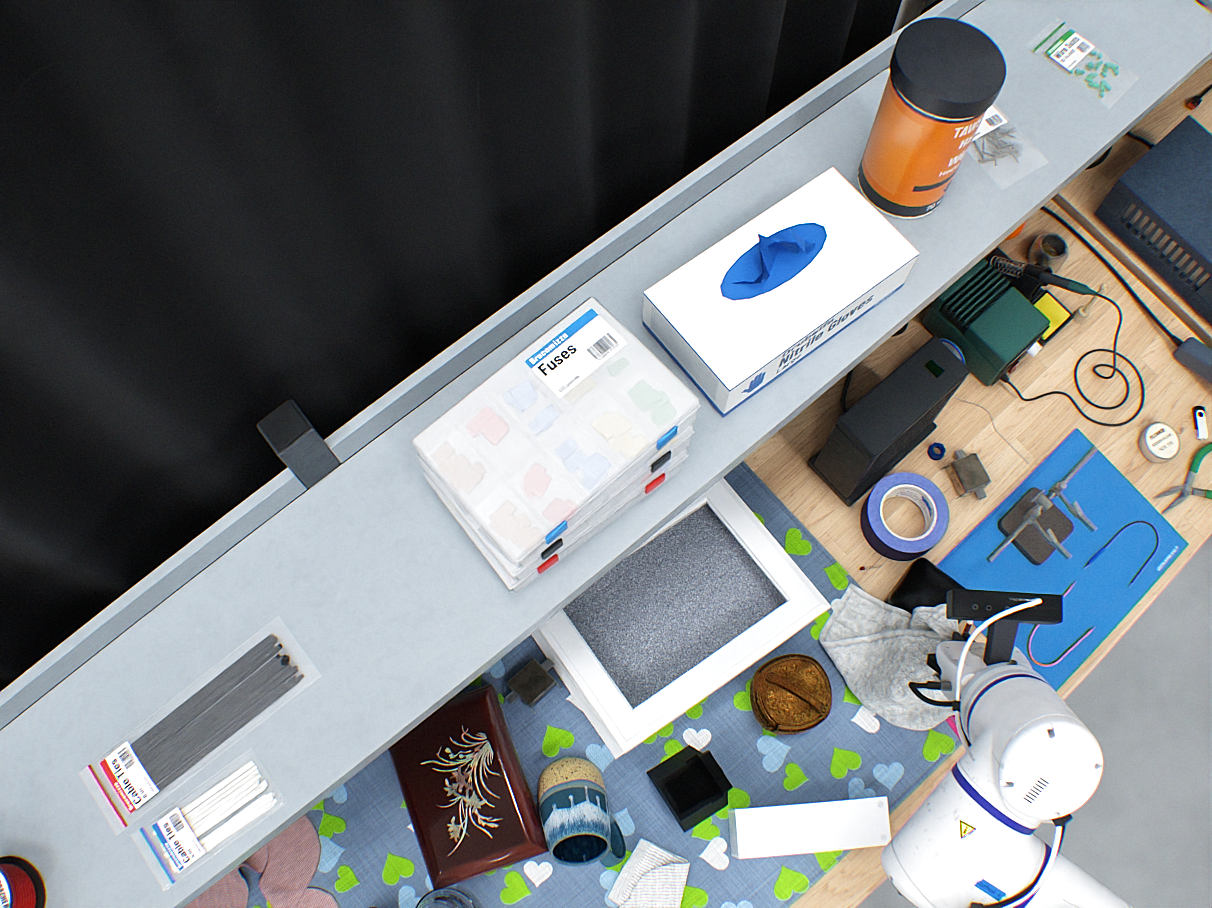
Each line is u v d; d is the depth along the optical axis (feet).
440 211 3.319
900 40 2.808
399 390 3.011
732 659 3.911
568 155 3.595
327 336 3.407
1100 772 2.703
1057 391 4.860
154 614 2.909
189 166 2.453
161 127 2.299
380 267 3.671
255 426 3.743
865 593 4.516
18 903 2.494
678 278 3.033
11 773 2.735
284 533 2.994
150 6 1.947
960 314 4.746
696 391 3.130
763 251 3.002
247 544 2.984
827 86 3.395
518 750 4.293
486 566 2.946
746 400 3.113
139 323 2.776
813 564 4.587
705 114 4.391
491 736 4.046
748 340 2.953
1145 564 4.519
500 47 3.072
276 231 2.809
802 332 2.959
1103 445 4.763
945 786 2.933
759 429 3.080
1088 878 2.820
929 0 9.448
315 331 3.353
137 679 2.838
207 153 2.409
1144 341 4.965
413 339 4.238
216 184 2.528
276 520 3.010
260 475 3.840
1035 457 4.750
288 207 2.816
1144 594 4.485
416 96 2.779
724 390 2.936
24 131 2.119
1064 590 4.498
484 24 2.976
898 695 3.942
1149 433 4.706
